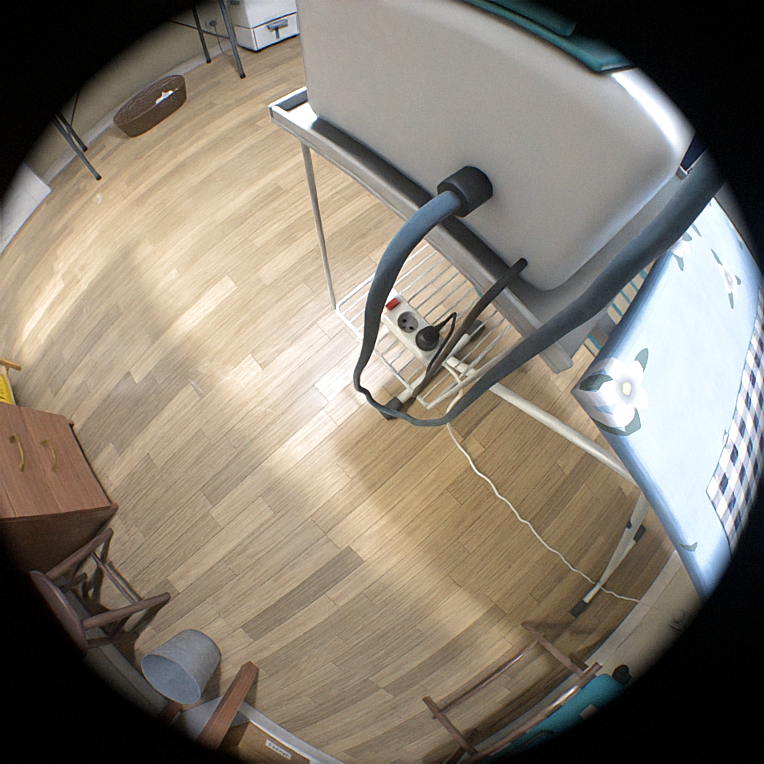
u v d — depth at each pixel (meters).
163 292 1.158
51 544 0.710
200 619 0.934
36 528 0.589
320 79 0.200
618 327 0.222
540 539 1.008
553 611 0.956
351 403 1.094
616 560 0.700
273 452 1.061
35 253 1.211
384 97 0.177
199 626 0.927
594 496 1.041
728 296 0.216
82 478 0.882
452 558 1.004
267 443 1.065
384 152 0.226
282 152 1.290
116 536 0.978
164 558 0.975
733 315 0.212
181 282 1.166
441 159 0.190
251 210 1.227
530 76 0.100
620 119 0.085
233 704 0.641
